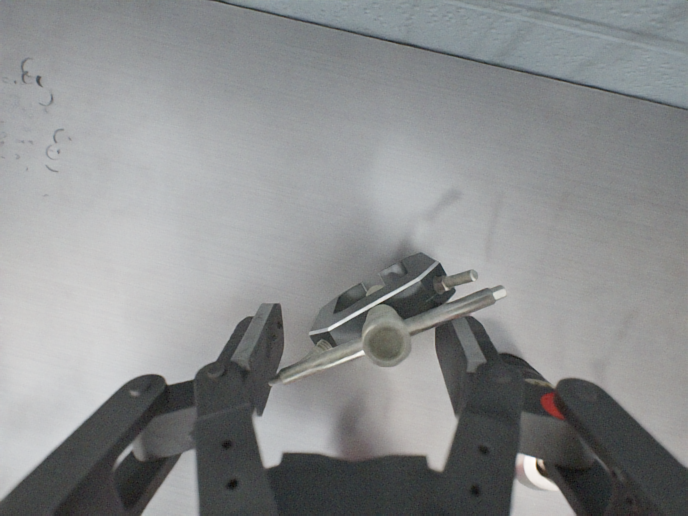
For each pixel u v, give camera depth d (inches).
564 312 7.68
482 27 6.24
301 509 2.59
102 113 7.65
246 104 7.49
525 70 7.34
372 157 7.50
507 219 7.51
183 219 7.83
